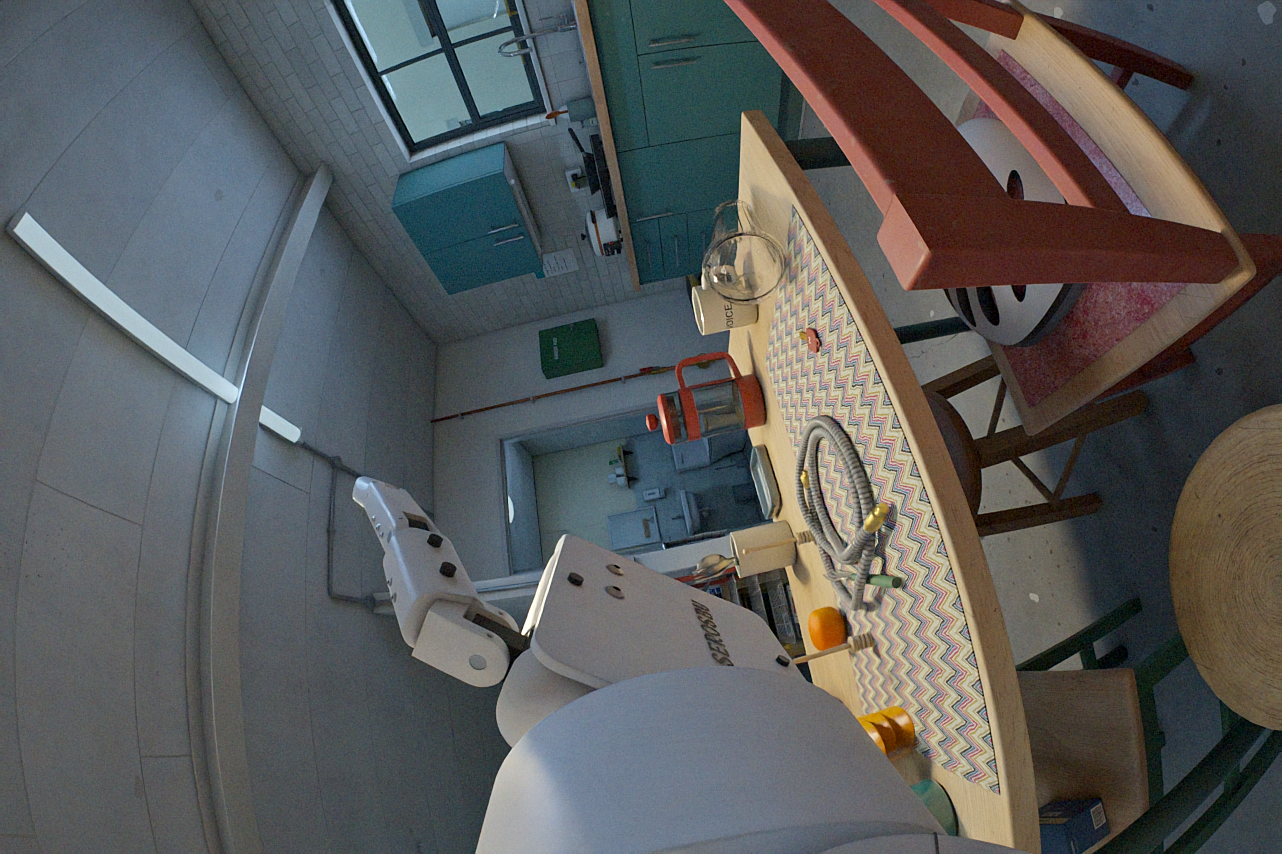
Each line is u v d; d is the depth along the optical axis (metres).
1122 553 0.686
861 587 0.448
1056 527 0.911
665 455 5.688
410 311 3.215
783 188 0.497
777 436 0.798
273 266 1.741
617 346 3.427
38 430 0.614
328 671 1.633
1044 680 0.485
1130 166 0.261
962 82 0.861
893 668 0.429
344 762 1.494
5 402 0.503
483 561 2.863
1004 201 0.161
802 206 0.464
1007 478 1.103
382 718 1.866
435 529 0.130
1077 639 0.629
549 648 0.084
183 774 0.761
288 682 1.386
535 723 0.079
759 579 2.620
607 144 1.751
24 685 0.377
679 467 5.423
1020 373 0.510
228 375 1.446
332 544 1.901
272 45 1.366
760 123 0.538
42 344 0.636
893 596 0.418
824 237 0.441
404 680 2.161
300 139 1.846
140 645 0.813
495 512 2.995
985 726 0.256
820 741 0.050
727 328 0.769
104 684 0.636
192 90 1.154
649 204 2.120
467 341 3.621
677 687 0.062
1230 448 0.212
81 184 0.718
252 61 1.385
